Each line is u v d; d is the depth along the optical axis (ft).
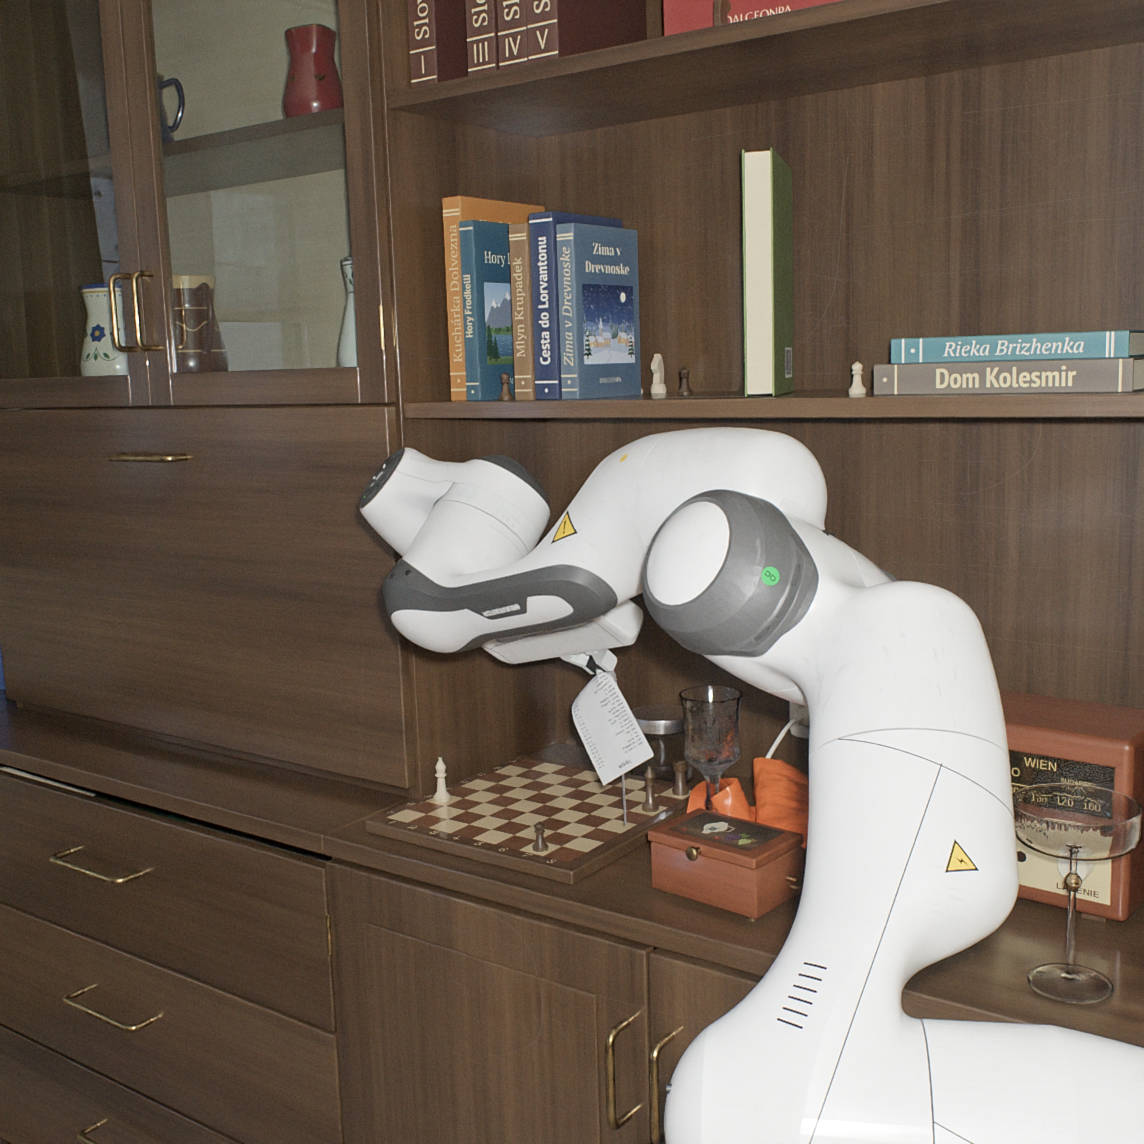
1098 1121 1.939
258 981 5.370
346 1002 5.058
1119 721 4.086
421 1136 4.898
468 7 4.857
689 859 4.186
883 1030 2.064
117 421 6.137
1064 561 4.656
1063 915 4.108
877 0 3.820
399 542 3.942
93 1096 6.273
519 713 5.902
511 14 4.760
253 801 5.461
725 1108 2.040
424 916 4.730
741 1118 2.025
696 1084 2.085
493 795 5.274
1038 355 3.886
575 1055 4.381
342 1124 5.202
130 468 6.131
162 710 6.262
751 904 4.112
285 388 5.433
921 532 4.956
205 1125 5.772
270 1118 5.457
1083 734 3.967
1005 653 4.831
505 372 5.066
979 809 2.211
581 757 5.925
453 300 5.128
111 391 6.140
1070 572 4.649
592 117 5.292
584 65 4.444
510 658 4.514
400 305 5.113
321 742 5.617
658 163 5.396
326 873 5.042
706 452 2.942
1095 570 4.597
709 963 4.064
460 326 5.126
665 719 5.434
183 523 5.956
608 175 5.547
